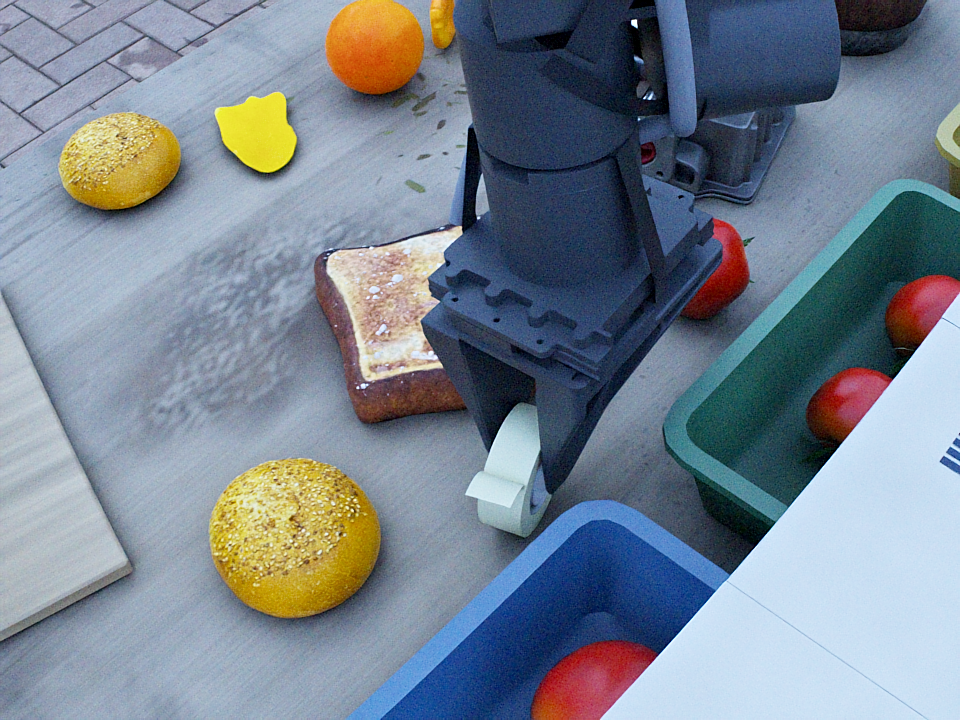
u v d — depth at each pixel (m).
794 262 0.582
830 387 0.470
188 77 0.728
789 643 0.286
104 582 0.475
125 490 0.514
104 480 0.518
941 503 0.310
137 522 0.502
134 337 0.577
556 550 0.413
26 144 2.050
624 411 0.526
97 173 0.623
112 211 0.644
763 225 0.602
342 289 0.554
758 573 0.300
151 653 0.458
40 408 0.535
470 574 0.475
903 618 0.287
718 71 0.340
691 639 0.289
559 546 0.413
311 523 0.455
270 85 0.714
